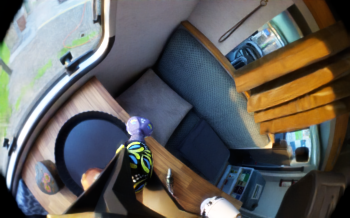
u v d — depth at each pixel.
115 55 0.310
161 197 0.080
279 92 0.293
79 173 0.194
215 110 0.650
